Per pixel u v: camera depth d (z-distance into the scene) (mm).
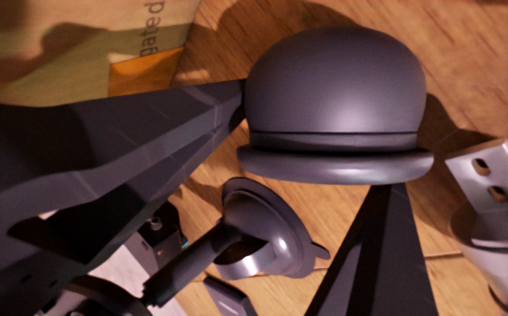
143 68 137
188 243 306
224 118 80
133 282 552
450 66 73
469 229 69
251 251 150
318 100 55
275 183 149
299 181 58
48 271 61
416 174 58
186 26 131
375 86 54
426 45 74
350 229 82
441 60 73
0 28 77
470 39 67
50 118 53
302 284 180
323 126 57
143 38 118
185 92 70
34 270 56
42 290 63
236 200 166
